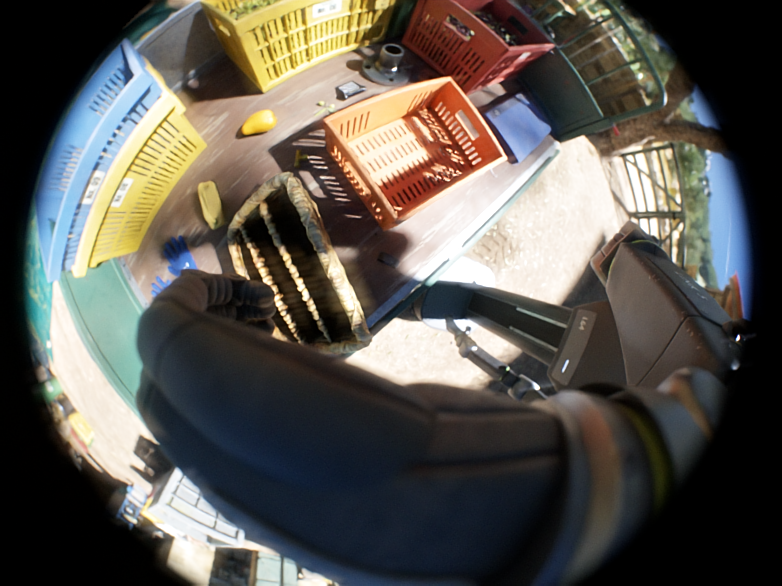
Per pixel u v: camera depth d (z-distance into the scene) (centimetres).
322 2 19.8
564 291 171.6
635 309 6.4
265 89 40.3
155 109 15.2
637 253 7.8
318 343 42.3
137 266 38.7
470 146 53.1
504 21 35.1
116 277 32.3
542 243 152.9
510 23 35.7
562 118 60.2
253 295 6.7
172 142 27.4
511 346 160.3
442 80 38.5
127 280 36.7
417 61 50.8
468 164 59.7
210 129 39.9
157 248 41.0
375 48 46.6
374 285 60.0
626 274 8.6
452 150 58.0
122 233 27.4
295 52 33.7
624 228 14.0
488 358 71.1
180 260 43.0
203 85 34.1
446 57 44.2
